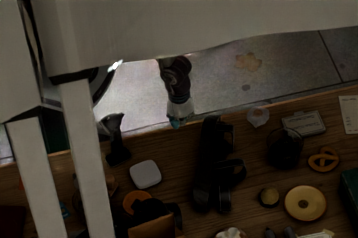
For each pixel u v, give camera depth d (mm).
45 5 1273
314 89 3738
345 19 1441
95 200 1674
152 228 2341
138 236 2343
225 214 2535
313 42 3886
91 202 1676
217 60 3847
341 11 1425
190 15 1348
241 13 1384
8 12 1196
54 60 1359
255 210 2539
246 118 2727
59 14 1290
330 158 2611
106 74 2697
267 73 3795
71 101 1454
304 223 2509
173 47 1387
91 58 1374
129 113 3700
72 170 2641
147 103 3727
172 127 2718
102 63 1387
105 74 2690
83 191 1644
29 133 1408
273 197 2522
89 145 1549
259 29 1425
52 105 2683
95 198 1669
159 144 2684
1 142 3639
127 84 3789
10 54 1250
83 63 1378
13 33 1225
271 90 3741
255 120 2643
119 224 2473
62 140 3071
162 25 1348
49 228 1615
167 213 2416
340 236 2480
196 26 1368
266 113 2648
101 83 2681
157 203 2427
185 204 2559
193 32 1375
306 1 1396
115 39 1354
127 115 3694
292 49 3867
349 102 2747
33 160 1460
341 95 2764
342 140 2667
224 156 2639
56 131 3000
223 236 2438
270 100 3713
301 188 2560
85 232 1829
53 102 2669
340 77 3770
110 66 2712
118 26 1335
